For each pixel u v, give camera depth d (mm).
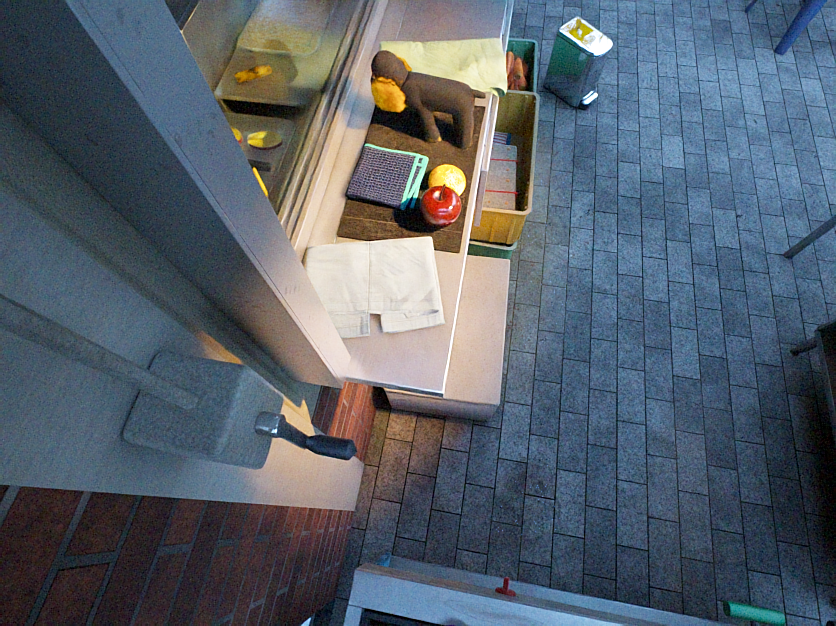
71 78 220
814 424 1585
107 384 351
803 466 1530
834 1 2526
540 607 712
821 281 1813
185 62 257
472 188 898
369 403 1485
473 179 907
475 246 1670
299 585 980
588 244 1910
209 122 287
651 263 1865
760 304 1778
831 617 1353
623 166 2077
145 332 384
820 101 2216
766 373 1664
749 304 1779
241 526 637
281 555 829
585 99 2190
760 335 1726
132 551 410
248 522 659
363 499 1521
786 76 2291
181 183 286
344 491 1301
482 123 969
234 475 591
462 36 1086
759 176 2036
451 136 950
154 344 398
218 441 365
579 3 2567
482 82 1013
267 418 415
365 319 778
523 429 1603
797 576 1399
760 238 1902
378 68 823
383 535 1475
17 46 208
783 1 2535
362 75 1027
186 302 434
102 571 376
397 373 746
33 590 311
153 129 244
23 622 307
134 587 421
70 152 276
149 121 239
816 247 1878
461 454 1573
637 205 1986
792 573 1402
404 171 901
